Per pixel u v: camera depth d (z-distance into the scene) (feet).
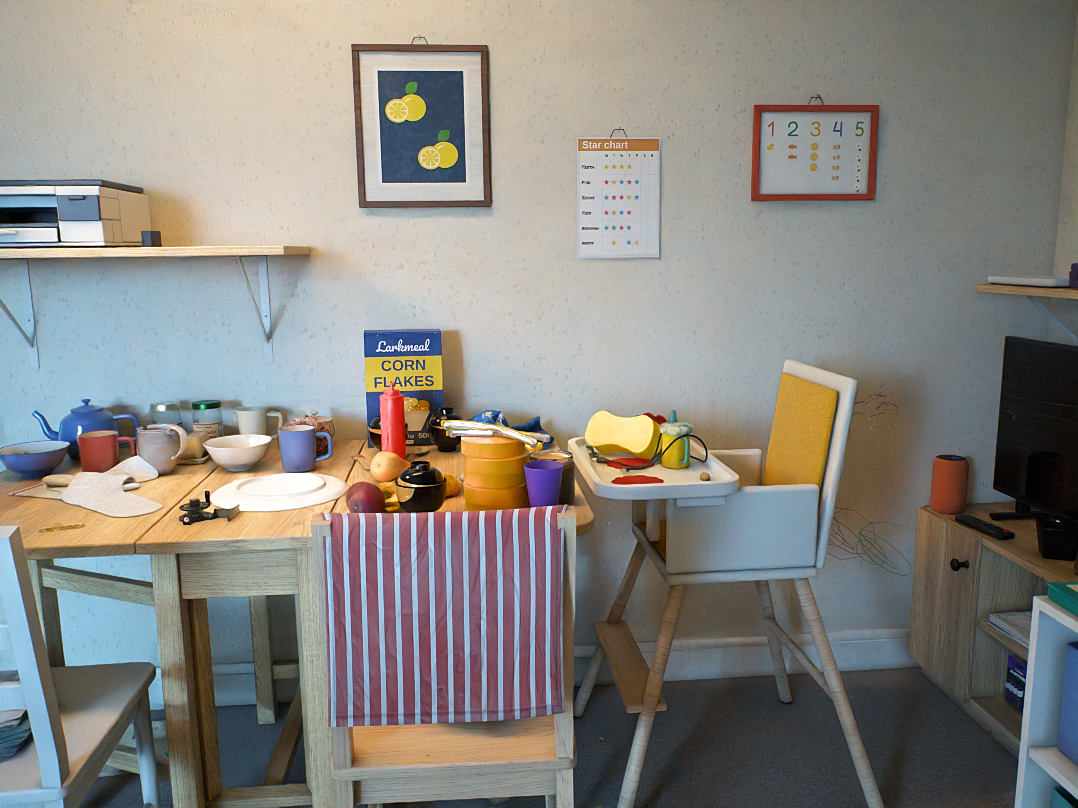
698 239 7.696
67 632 7.784
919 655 8.247
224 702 7.979
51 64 6.983
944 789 6.638
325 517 4.036
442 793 4.559
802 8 7.438
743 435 8.044
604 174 7.509
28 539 5.055
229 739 7.437
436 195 7.407
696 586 8.258
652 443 6.473
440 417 7.027
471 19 7.212
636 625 8.270
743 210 7.688
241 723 7.688
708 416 7.982
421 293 7.557
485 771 4.475
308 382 7.600
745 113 7.546
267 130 7.216
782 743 7.279
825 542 6.112
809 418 6.348
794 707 7.845
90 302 7.321
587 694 7.611
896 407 8.133
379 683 4.150
